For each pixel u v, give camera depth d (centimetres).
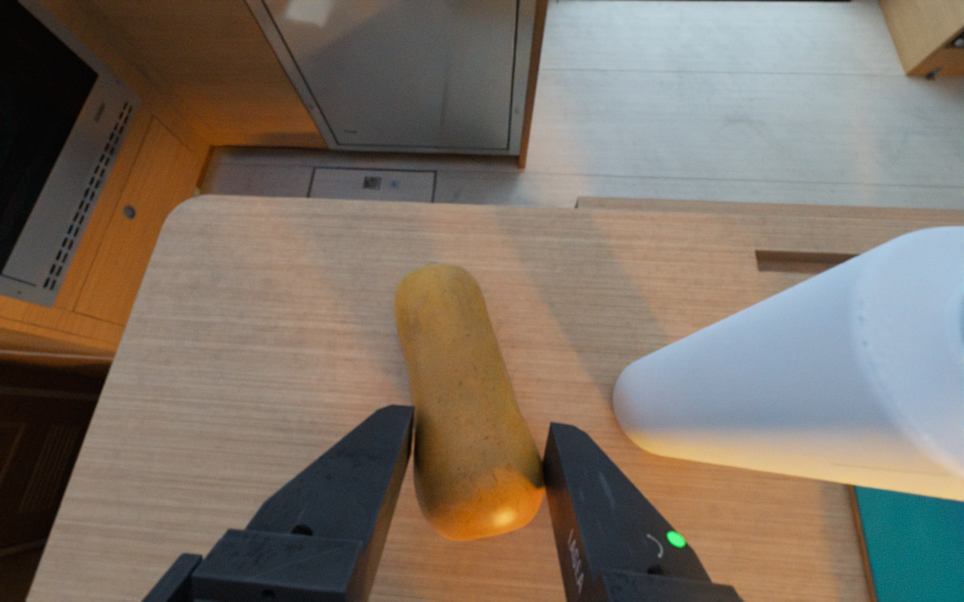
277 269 23.7
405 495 19.4
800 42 127.2
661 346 21.3
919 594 16.9
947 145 112.7
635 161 115.1
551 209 24.3
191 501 19.7
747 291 22.1
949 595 16.9
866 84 120.8
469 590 18.0
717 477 19.1
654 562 10.4
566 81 125.8
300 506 10.9
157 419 21.1
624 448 19.7
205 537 19.2
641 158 115.3
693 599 8.9
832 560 17.9
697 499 18.9
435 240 23.9
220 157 121.4
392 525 19.0
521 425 16.4
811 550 18.0
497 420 15.7
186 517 19.5
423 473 15.2
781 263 24.0
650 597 8.8
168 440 20.7
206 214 25.1
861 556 17.9
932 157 111.6
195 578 8.2
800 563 17.9
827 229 23.1
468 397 15.9
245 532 9.3
